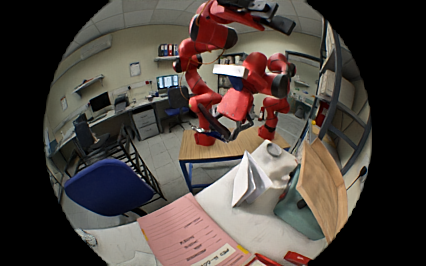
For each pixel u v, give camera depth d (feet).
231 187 1.114
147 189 1.148
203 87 1.933
